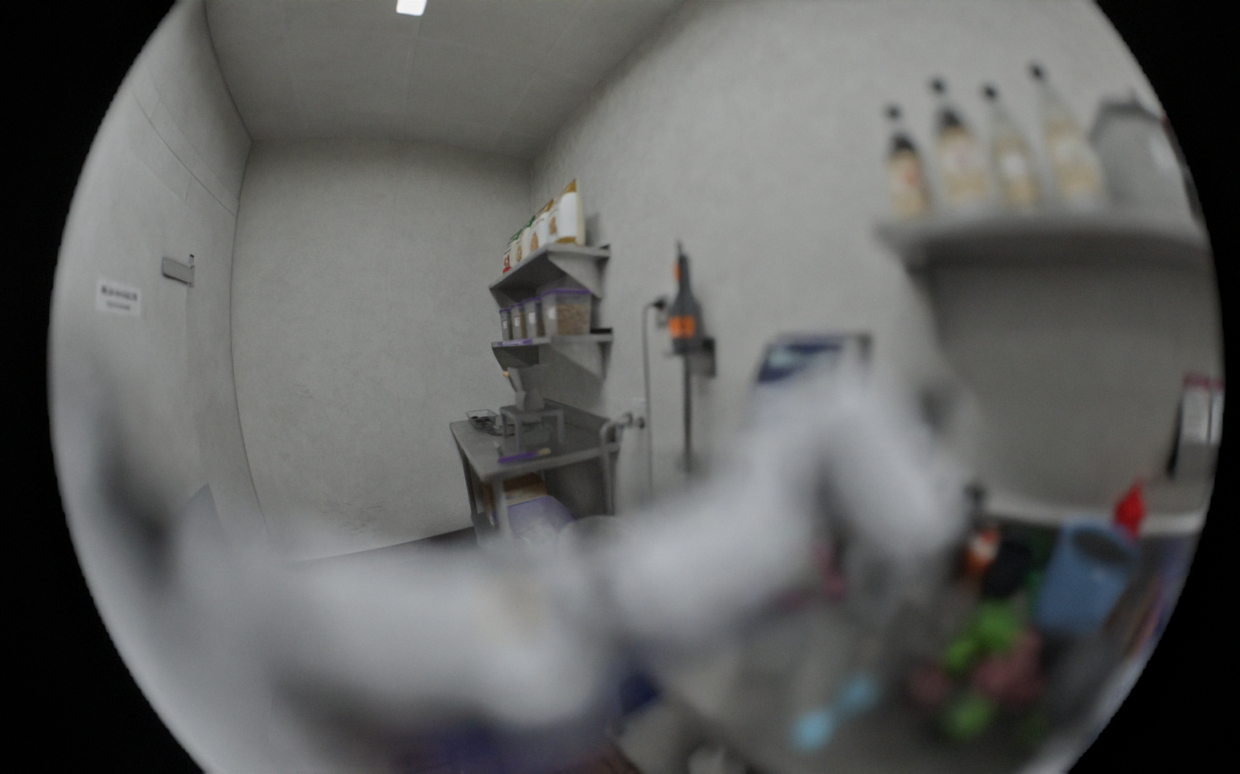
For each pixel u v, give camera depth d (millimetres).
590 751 709
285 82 712
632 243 1276
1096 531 180
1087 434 270
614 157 1318
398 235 1633
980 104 340
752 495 180
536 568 177
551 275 1723
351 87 969
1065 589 166
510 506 1760
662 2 865
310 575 86
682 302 935
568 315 1351
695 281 1042
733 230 903
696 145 962
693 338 948
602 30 1015
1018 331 389
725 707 291
